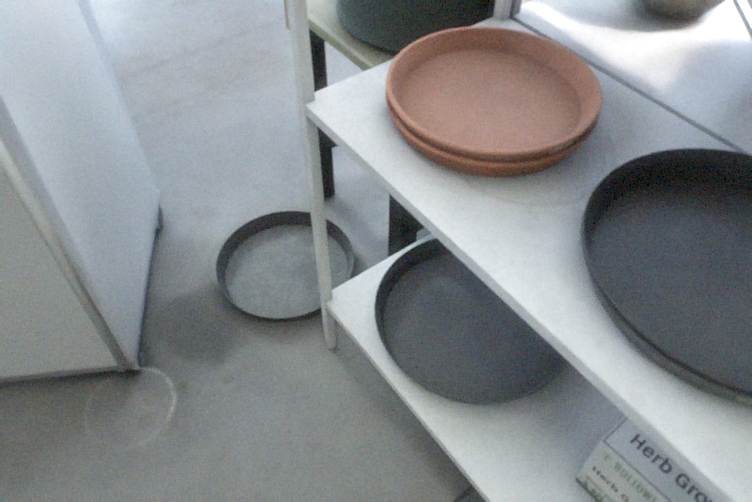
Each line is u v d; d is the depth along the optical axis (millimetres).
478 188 648
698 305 538
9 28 732
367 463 1014
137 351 1093
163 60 1801
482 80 736
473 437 886
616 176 615
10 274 862
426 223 627
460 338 993
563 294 557
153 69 1771
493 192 644
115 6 2010
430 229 626
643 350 507
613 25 860
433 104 706
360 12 955
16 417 1072
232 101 1667
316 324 1194
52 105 833
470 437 886
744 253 576
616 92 757
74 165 889
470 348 980
